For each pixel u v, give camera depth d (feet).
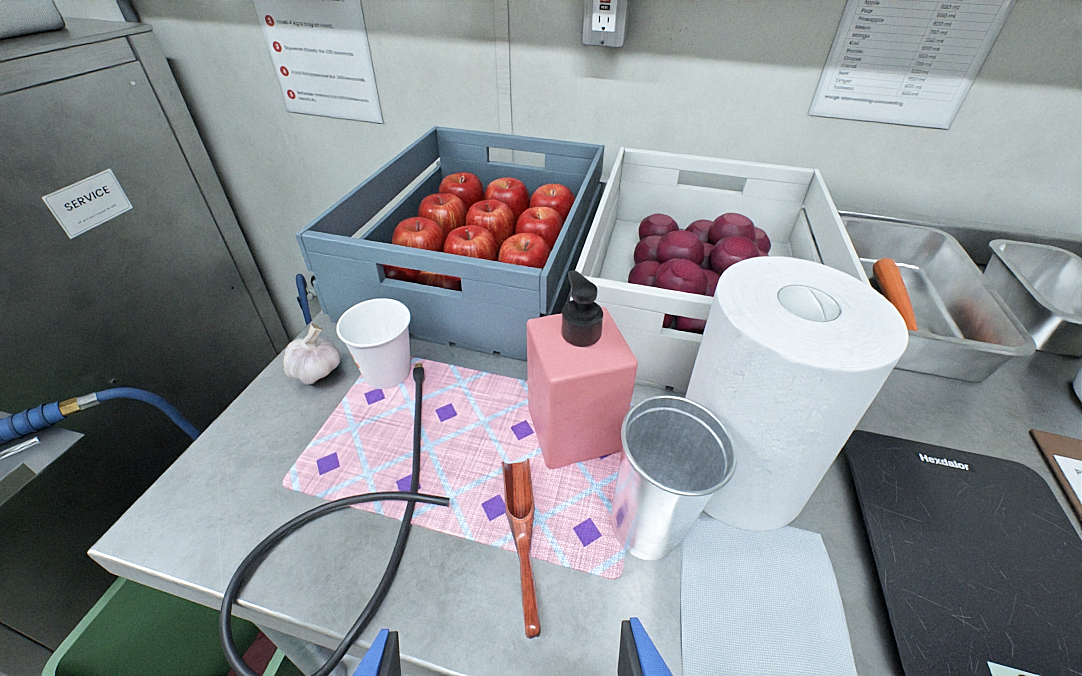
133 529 1.328
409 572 1.256
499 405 1.679
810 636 1.157
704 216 2.543
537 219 2.246
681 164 2.409
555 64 2.550
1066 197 2.329
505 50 2.565
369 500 1.377
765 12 2.191
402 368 1.712
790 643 1.146
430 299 1.779
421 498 1.363
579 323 1.255
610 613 1.191
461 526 1.346
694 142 2.611
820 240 2.044
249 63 2.998
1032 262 2.218
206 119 3.338
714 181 2.710
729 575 1.262
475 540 1.317
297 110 3.105
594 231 1.806
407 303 1.823
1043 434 1.618
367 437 1.567
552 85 2.619
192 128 3.120
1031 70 2.079
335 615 1.176
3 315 2.352
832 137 2.428
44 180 2.421
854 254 1.716
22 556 2.597
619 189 2.576
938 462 1.475
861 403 1.043
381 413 1.643
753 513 1.299
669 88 2.481
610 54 2.455
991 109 2.196
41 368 2.540
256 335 3.948
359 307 1.704
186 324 3.317
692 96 2.476
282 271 4.094
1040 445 1.587
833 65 2.239
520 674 1.092
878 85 2.242
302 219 3.676
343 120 3.072
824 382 0.983
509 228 2.330
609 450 1.510
